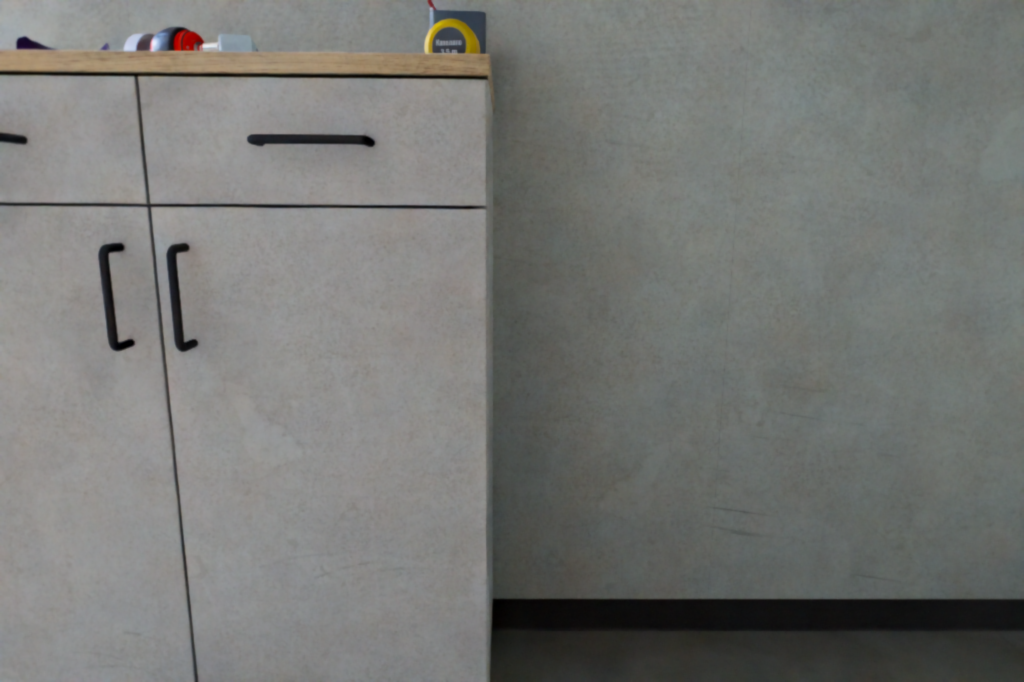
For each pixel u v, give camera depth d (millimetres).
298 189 728
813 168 1019
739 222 1035
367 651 843
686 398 1091
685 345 1073
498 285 1051
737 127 1006
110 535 808
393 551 815
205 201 729
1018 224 1039
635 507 1129
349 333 760
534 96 995
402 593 827
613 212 1030
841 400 1094
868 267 1051
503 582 1155
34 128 712
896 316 1067
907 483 1125
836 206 1031
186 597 826
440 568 820
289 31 974
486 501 804
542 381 1083
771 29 979
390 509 804
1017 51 988
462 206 750
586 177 1019
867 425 1103
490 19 973
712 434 1104
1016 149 1016
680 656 1104
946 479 1124
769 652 1115
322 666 846
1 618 829
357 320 757
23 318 753
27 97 706
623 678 1051
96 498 798
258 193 728
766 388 1089
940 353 1080
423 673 850
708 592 1162
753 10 973
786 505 1131
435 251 742
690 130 1006
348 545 813
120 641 837
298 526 807
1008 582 1164
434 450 789
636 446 1107
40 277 744
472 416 781
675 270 1049
